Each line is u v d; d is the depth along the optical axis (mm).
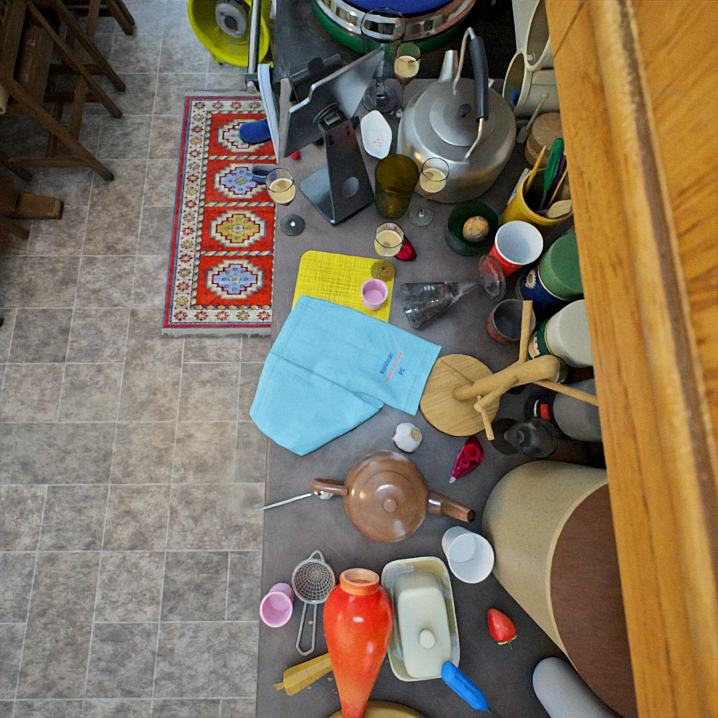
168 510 1501
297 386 675
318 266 725
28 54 1399
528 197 711
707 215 161
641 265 187
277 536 632
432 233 742
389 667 595
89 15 1687
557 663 577
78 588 1445
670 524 180
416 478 553
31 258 1710
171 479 1524
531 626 607
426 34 796
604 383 227
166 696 1376
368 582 578
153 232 1736
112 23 1969
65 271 1698
